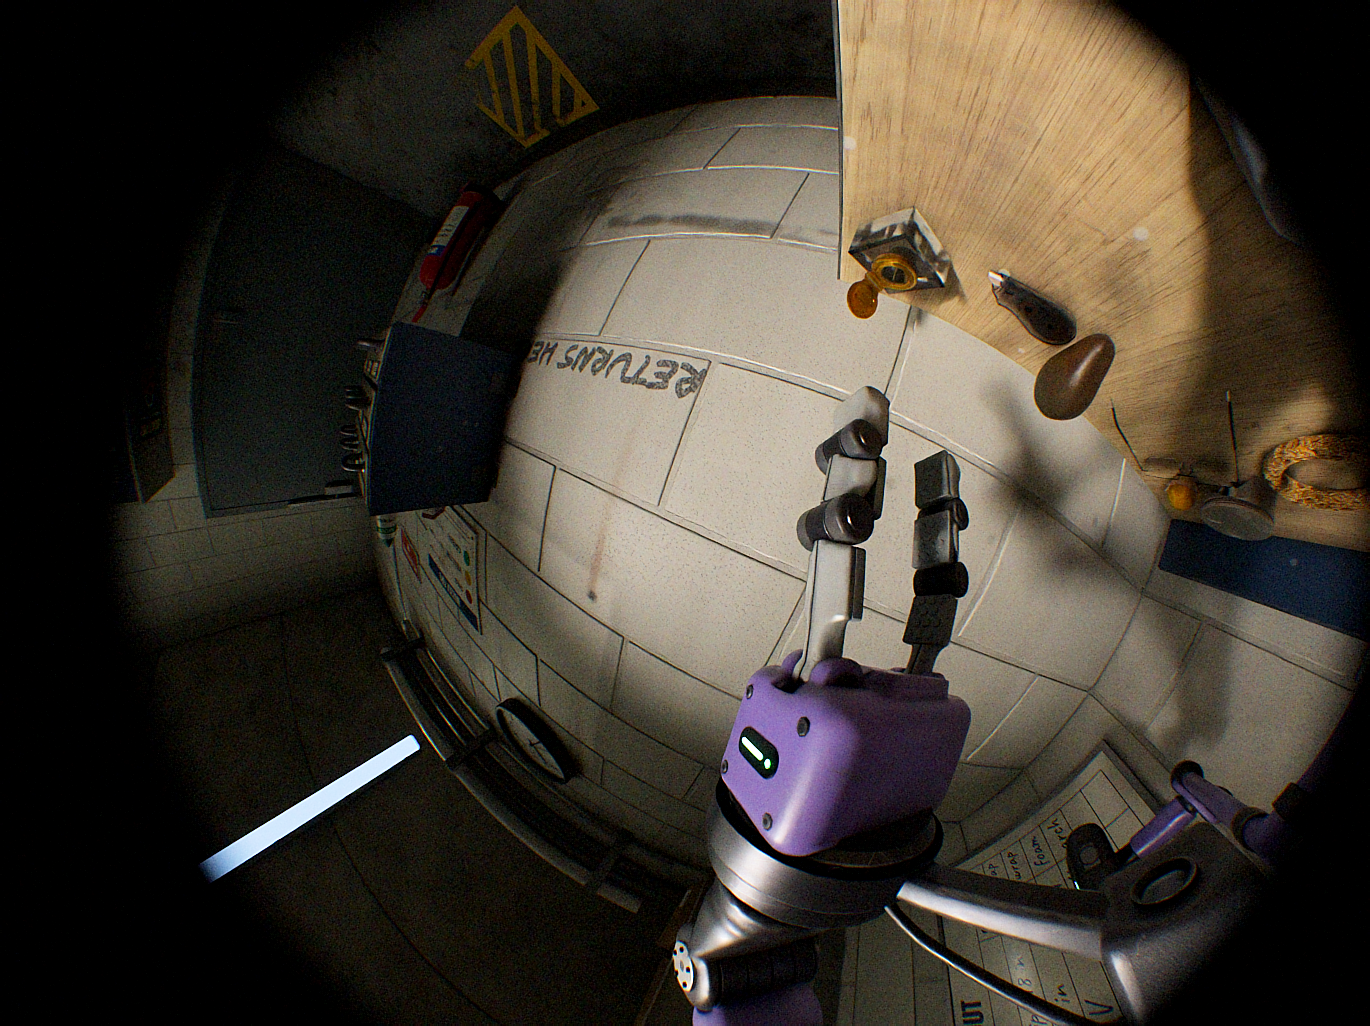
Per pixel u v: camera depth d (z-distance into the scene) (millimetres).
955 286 168
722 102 199
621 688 425
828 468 82
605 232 320
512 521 438
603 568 393
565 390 373
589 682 445
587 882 351
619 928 362
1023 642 265
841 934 237
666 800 470
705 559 353
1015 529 257
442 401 281
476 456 393
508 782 553
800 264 272
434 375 246
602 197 309
